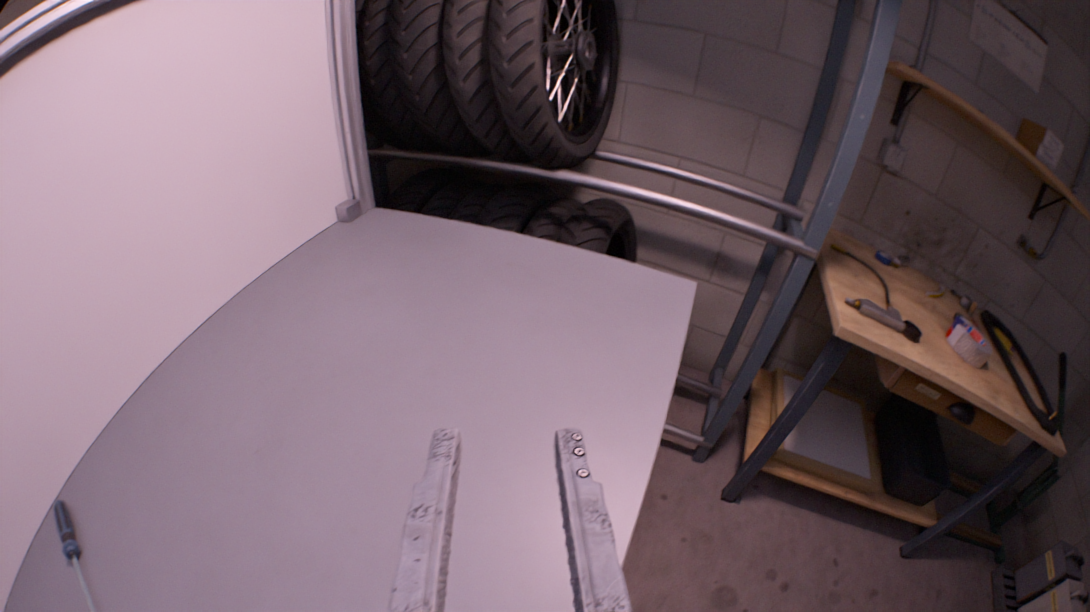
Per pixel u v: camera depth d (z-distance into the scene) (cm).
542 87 59.6
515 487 37.6
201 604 24.4
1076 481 78.7
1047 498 97.6
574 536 12.9
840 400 126.1
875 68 41.7
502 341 51.0
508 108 62.4
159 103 26.6
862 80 44.6
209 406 39.5
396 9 50.8
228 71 34.4
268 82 42.3
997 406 55.3
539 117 64.4
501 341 50.9
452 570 31.6
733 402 108.1
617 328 54.5
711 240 123.1
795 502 122.4
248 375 43.6
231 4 26.9
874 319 68.1
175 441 35.3
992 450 114.7
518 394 45.3
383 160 99.2
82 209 22.2
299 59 45.0
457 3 49.1
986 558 100.7
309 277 58.6
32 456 20.1
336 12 43.0
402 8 50.2
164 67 24.0
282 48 40.6
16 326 16.0
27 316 17.7
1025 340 82.0
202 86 31.8
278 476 35.1
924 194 79.3
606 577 11.5
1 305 12.8
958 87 52.4
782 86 80.8
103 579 21.3
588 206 97.4
